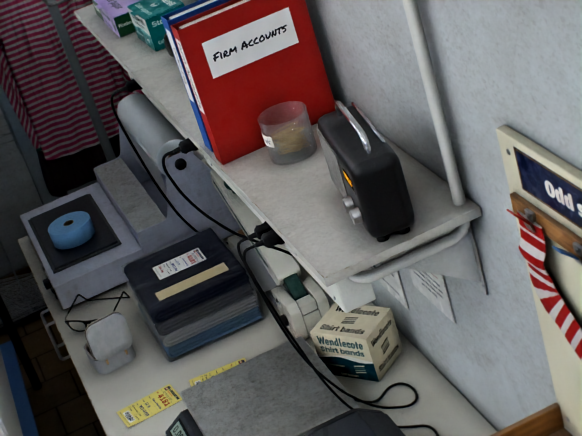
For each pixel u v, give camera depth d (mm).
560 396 2153
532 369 2290
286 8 2549
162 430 2962
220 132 2591
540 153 1832
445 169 2189
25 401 4492
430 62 2092
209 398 2858
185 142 2944
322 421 2675
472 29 1915
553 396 2246
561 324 1974
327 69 2710
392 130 2472
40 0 4700
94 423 4666
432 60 2121
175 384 3109
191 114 2894
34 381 4958
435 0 2002
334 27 2544
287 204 2394
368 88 2503
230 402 2823
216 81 2549
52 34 4753
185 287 3191
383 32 2288
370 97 2515
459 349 2658
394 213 2145
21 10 4690
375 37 2339
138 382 3162
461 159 2187
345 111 2214
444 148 2161
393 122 2446
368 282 2210
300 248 2240
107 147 4676
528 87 1816
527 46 1764
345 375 2939
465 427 2673
